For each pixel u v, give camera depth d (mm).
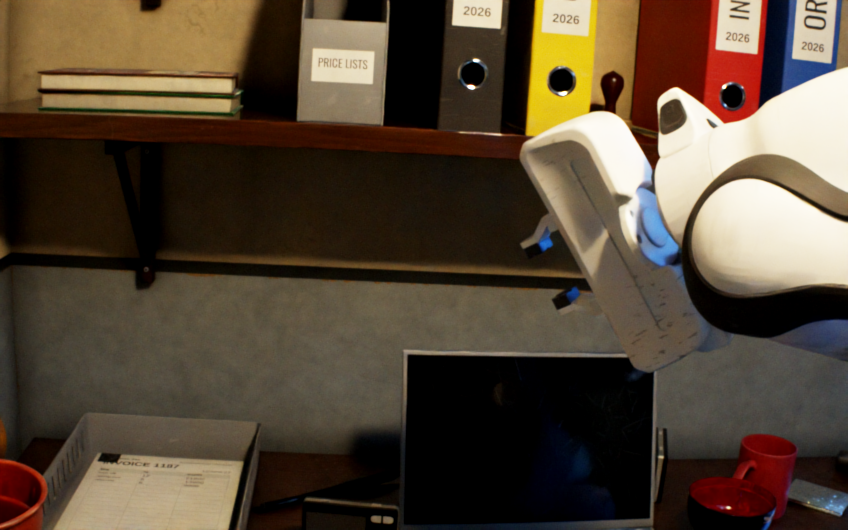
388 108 1286
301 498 1211
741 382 1419
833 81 546
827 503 1260
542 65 1010
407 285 1343
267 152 1287
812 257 449
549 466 1156
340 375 1366
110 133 992
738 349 1406
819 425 1449
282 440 1382
